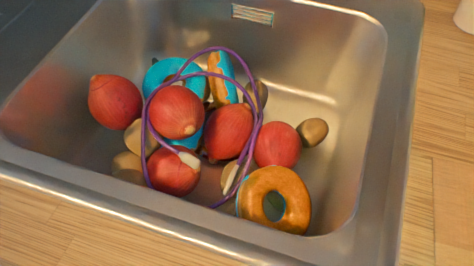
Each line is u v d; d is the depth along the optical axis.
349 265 0.362
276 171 0.505
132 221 0.382
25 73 0.496
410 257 0.370
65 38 0.539
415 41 0.547
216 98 0.615
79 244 0.370
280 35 0.649
